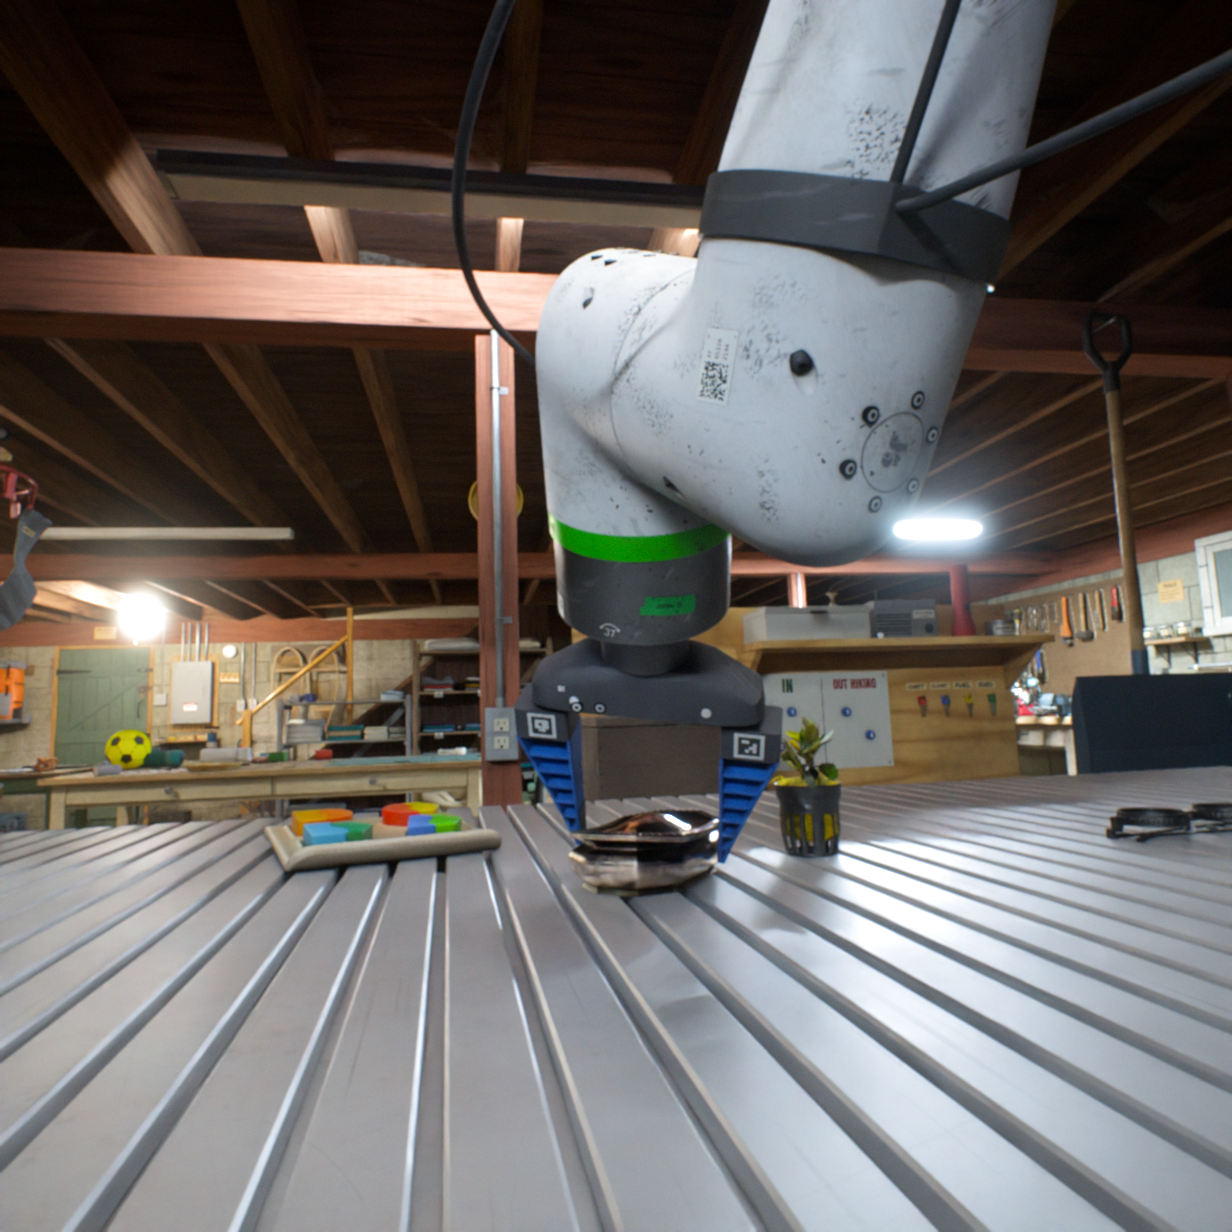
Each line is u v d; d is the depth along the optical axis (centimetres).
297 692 860.5
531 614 818.6
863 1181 20.5
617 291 37.2
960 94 25.2
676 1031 30.6
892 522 30.7
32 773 547.3
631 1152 22.3
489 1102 25.4
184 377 304.5
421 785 390.2
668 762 176.9
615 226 219.1
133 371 280.8
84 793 367.5
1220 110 183.4
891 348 27.5
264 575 527.1
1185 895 49.6
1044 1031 29.4
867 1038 29.3
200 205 204.3
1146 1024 29.7
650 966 38.5
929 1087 25.4
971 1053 27.8
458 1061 28.6
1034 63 26.3
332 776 384.6
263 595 782.1
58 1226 19.8
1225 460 424.5
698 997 34.1
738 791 53.7
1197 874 54.0
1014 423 332.2
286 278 195.3
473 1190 20.7
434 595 797.4
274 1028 32.2
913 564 598.4
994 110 25.7
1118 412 218.8
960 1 22.7
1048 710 512.5
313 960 41.3
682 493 33.9
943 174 25.8
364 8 149.6
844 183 25.7
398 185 164.0
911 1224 18.8
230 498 398.4
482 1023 32.0
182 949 44.2
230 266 193.6
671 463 32.9
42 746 816.5
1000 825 78.4
